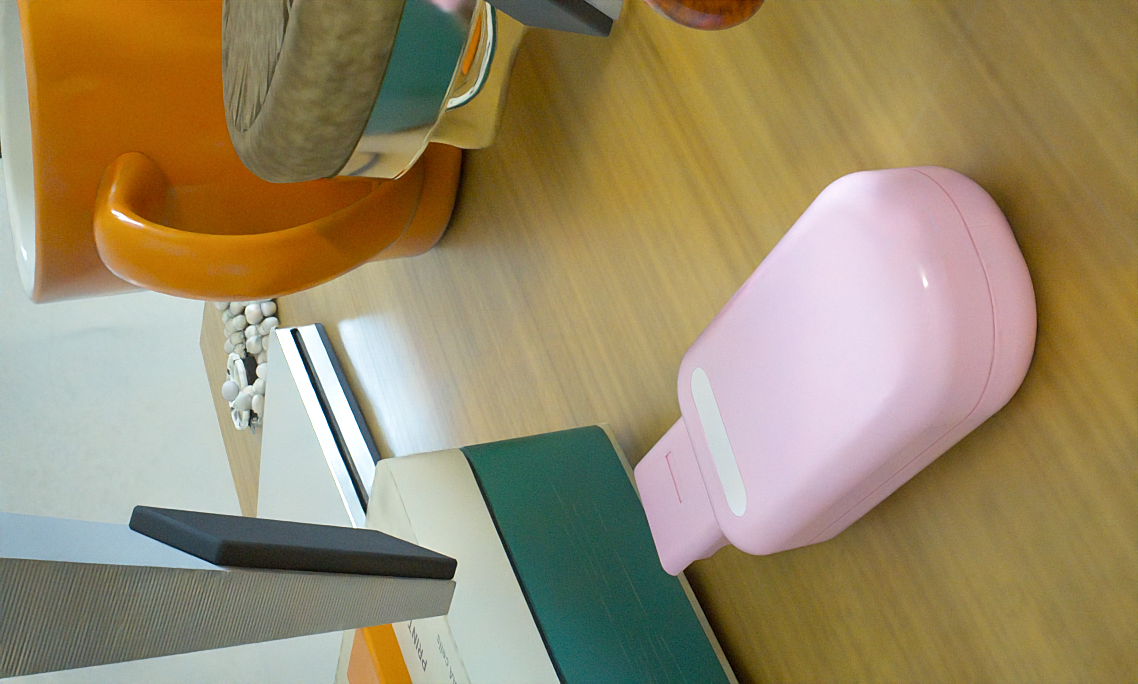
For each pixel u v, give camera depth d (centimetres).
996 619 21.3
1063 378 19.8
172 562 11.9
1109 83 18.7
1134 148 18.4
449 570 14.9
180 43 34.1
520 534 28.0
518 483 28.8
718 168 27.0
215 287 31.5
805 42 24.4
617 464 29.8
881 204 19.6
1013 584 20.9
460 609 26.4
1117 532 19.1
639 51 29.3
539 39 33.3
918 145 22.1
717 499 23.6
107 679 59.9
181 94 33.8
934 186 19.9
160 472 66.8
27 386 67.6
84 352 69.7
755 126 25.9
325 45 26.2
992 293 19.3
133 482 66.1
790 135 25.0
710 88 27.1
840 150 23.8
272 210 35.4
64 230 33.2
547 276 33.9
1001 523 21.0
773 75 25.3
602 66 30.7
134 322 71.7
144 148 33.4
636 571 28.0
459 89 32.2
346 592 13.5
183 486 66.7
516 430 36.1
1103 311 19.0
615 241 30.8
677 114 28.2
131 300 72.5
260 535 13.1
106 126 33.0
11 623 10.4
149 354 70.8
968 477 21.6
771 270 21.8
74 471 65.6
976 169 21.0
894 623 23.4
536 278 34.4
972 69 20.9
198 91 34.0
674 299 28.8
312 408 46.4
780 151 25.3
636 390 30.5
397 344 43.5
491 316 37.0
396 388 43.9
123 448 67.1
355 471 44.8
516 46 31.8
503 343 36.4
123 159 33.1
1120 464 19.0
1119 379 18.9
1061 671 20.2
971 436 21.5
